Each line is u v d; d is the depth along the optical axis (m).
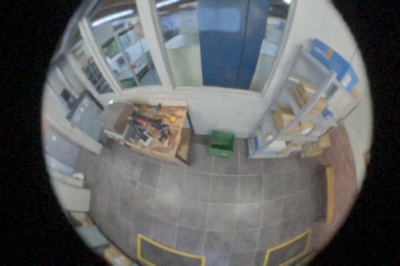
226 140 1.786
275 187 1.269
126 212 0.984
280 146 1.062
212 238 0.895
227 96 1.040
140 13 0.367
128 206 1.070
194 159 1.671
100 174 1.293
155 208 1.155
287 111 0.835
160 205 1.199
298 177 1.256
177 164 1.621
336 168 0.625
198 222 1.071
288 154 1.460
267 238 0.734
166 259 0.550
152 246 0.680
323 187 0.809
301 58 0.483
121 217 0.883
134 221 0.920
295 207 0.930
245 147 1.750
